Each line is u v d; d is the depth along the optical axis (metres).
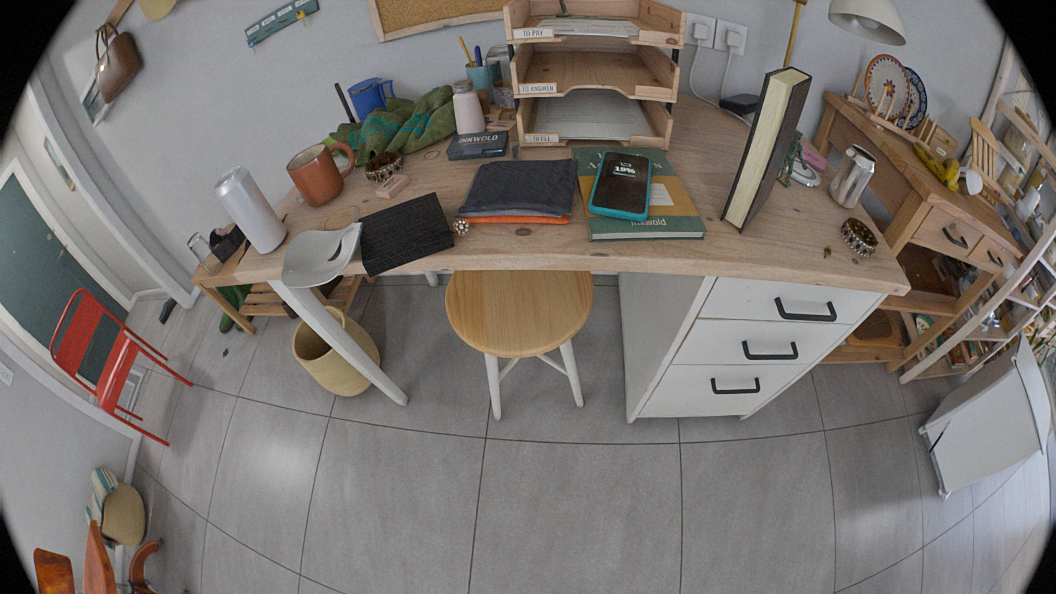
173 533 0.781
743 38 0.508
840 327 0.482
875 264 0.355
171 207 1.003
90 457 0.623
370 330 1.277
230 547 0.798
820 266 0.359
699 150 0.514
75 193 0.666
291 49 0.572
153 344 1.413
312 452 1.019
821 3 0.340
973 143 0.255
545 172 0.467
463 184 0.492
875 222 0.785
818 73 0.509
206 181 0.920
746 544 0.754
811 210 0.422
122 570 0.562
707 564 0.746
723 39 0.527
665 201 0.413
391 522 0.890
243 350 1.290
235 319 1.213
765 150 0.296
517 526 0.873
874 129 0.410
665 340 0.628
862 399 0.913
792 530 0.741
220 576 0.721
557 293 0.720
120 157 0.653
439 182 0.503
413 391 1.125
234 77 0.590
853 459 0.807
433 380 1.142
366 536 0.864
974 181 0.247
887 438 0.805
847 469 0.795
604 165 0.446
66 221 0.784
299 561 0.803
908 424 0.802
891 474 0.727
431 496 0.933
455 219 0.446
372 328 1.281
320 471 0.981
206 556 0.757
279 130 0.797
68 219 0.803
